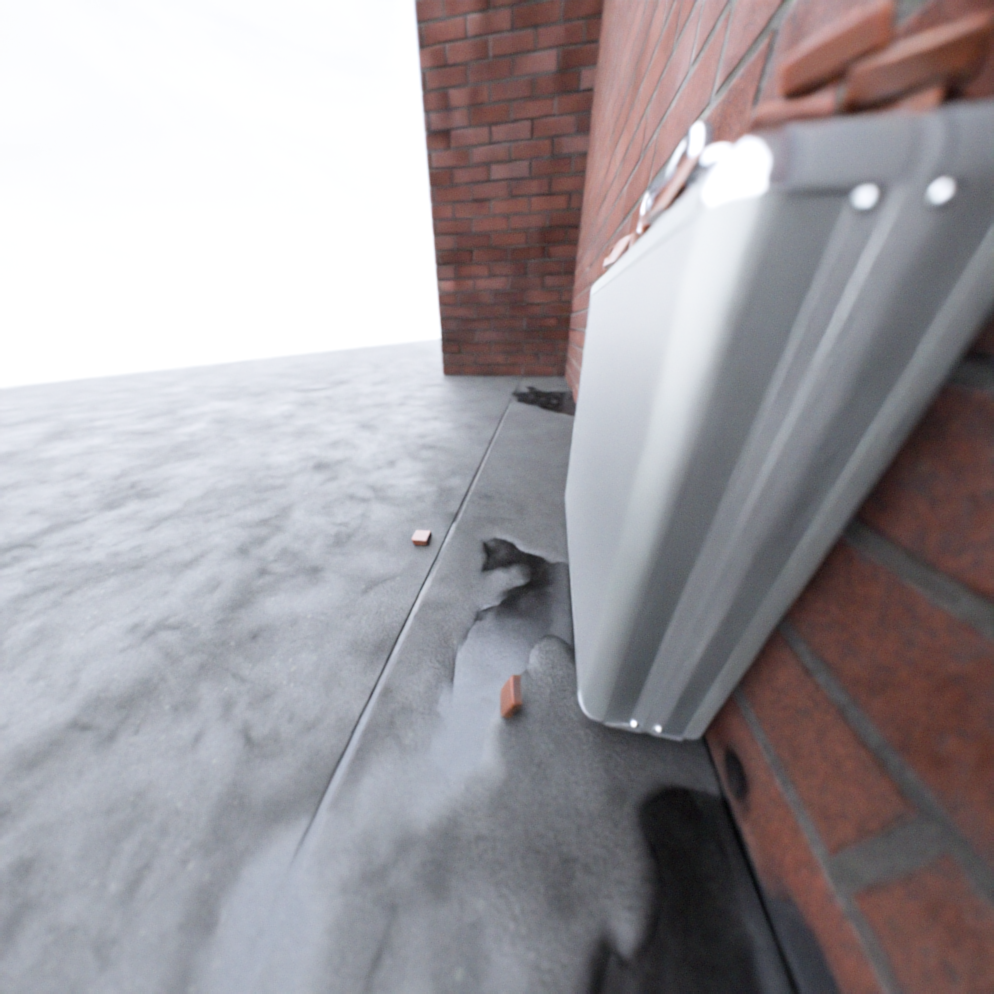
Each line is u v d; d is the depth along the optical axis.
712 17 0.332
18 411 1.428
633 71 0.689
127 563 0.473
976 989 0.101
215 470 0.784
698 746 0.257
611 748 0.257
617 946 0.175
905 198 0.089
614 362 0.240
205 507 0.620
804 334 0.108
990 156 0.082
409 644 0.344
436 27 1.473
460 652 0.335
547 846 0.209
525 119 1.567
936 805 0.113
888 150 0.086
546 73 1.481
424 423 1.139
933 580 0.119
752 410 0.123
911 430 0.129
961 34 0.084
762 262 0.102
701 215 0.109
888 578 0.134
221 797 0.233
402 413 1.278
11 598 0.414
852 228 0.094
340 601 0.400
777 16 0.230
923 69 0.090
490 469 0.762
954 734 0.110
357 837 0.214
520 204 1.728
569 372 1.768
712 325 0.113
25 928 0.183
